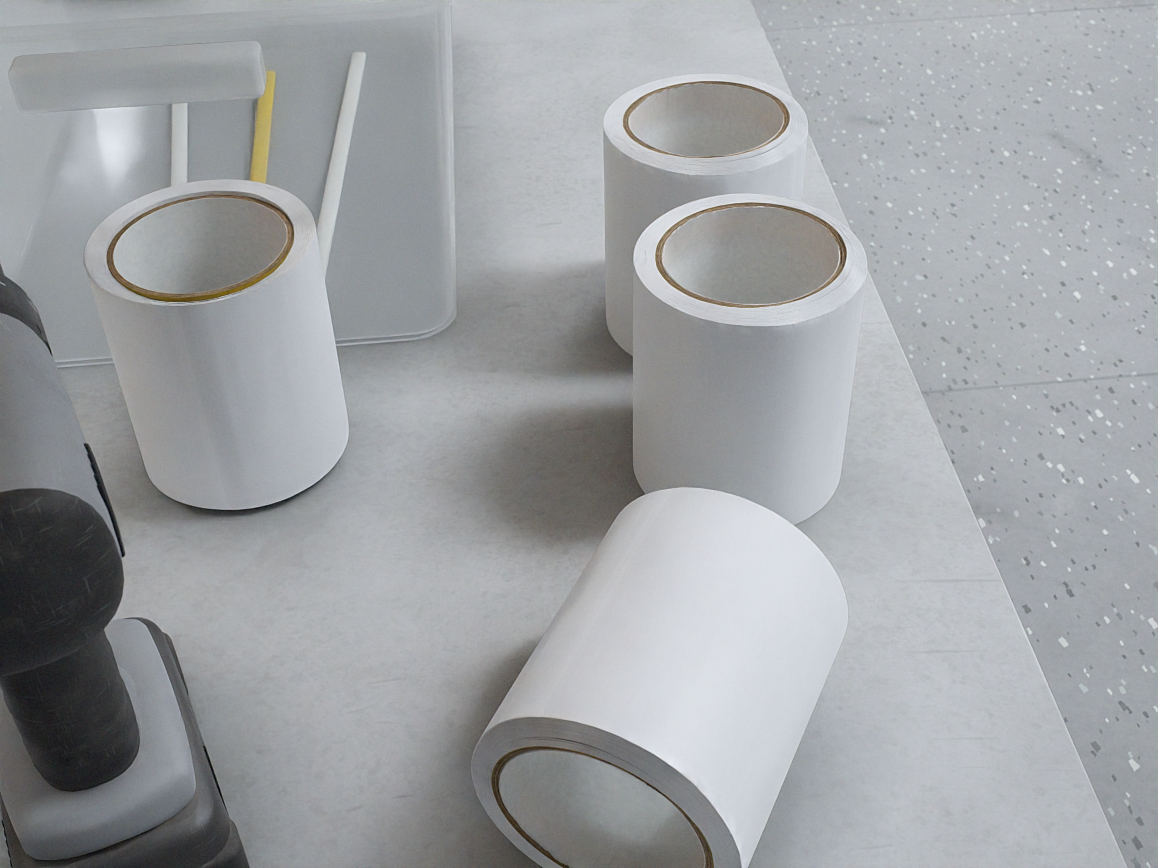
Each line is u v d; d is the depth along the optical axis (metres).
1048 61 1.477
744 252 0.672
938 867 0.535
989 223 1.255
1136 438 1.040
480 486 0.698
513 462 0.710
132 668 0.530
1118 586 0.933
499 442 0.722
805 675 0.517
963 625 0.623
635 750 0.460
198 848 0.507
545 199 0.892
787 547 0.531
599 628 0.499
